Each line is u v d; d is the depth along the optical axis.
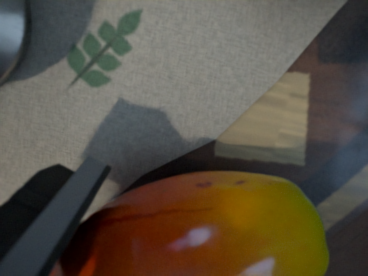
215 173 0.068
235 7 0.081
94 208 0.092
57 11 0.081
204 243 0.050
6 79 0.083
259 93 0.085
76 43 0.082
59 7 0.081
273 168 0.091
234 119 0.087
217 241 0.051
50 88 0.085
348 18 0.083
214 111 0.086
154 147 0.088
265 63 0.084
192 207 0.055
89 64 0.083
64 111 0.086
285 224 0.056
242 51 0.083
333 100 0.087
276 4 0.081
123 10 0.081
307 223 0.058
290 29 0.082
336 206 0.094
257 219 0.054
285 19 0.081
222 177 0.065
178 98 0.085
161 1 0.080
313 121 0.088
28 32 0.079
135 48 0.083
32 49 0.083
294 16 0.081
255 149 0.090
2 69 0.079
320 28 0.082
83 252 0.055
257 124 0.088
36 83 0.084
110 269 0.050
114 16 0.081
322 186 0.092
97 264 0.052
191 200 0.057
